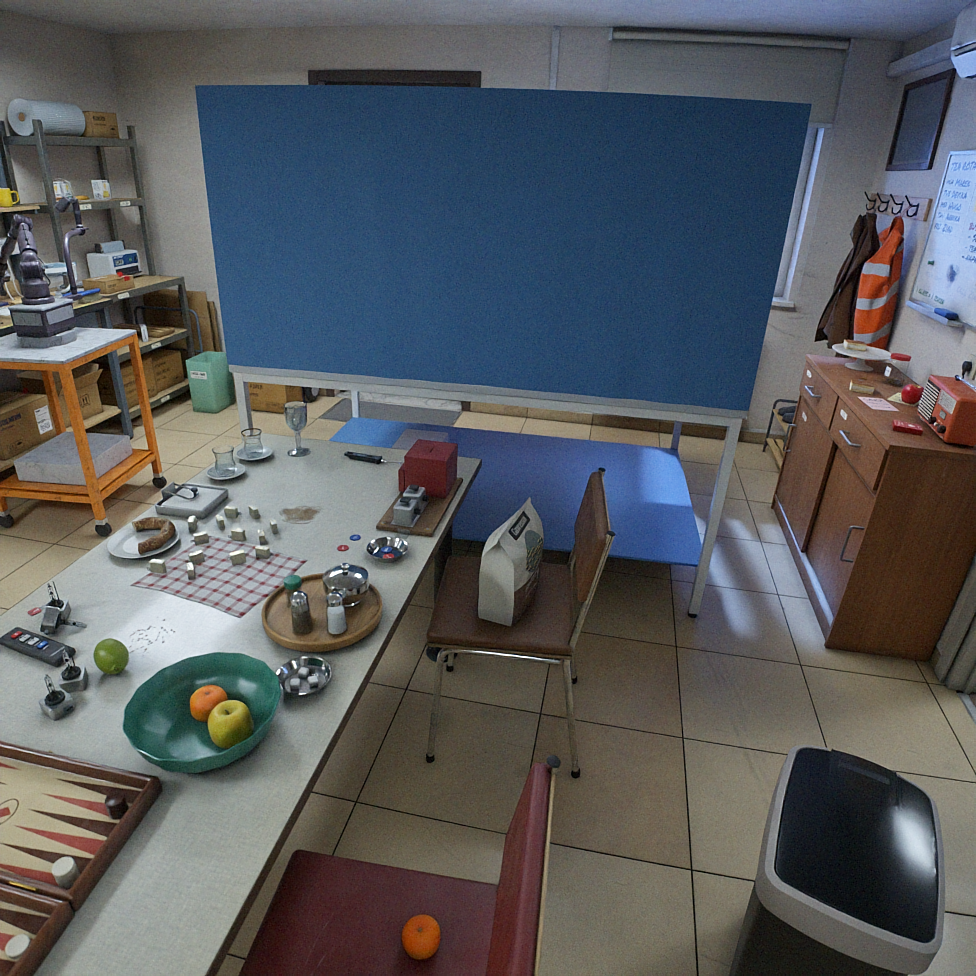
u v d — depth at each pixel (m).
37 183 3.732
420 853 1.669
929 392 2.274
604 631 2.526
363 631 1.277
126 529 1.605
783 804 1.198
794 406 3.989
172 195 4.450
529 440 3.638
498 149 1.983
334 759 1.928
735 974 1.226
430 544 1.639
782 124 1.828
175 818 0.923
